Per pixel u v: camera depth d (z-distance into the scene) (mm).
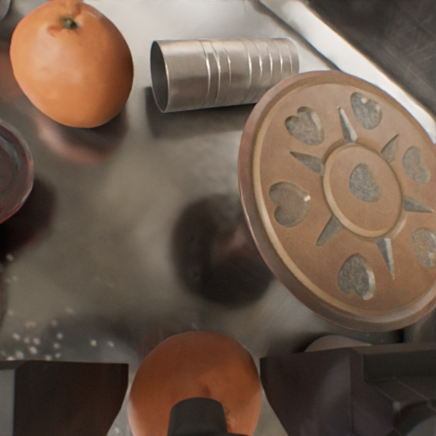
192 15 214
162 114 189
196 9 216
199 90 168
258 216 102
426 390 64
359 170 121
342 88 127
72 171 165
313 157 114
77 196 162
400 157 128
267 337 178
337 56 246
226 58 167
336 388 81
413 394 62
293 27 242
